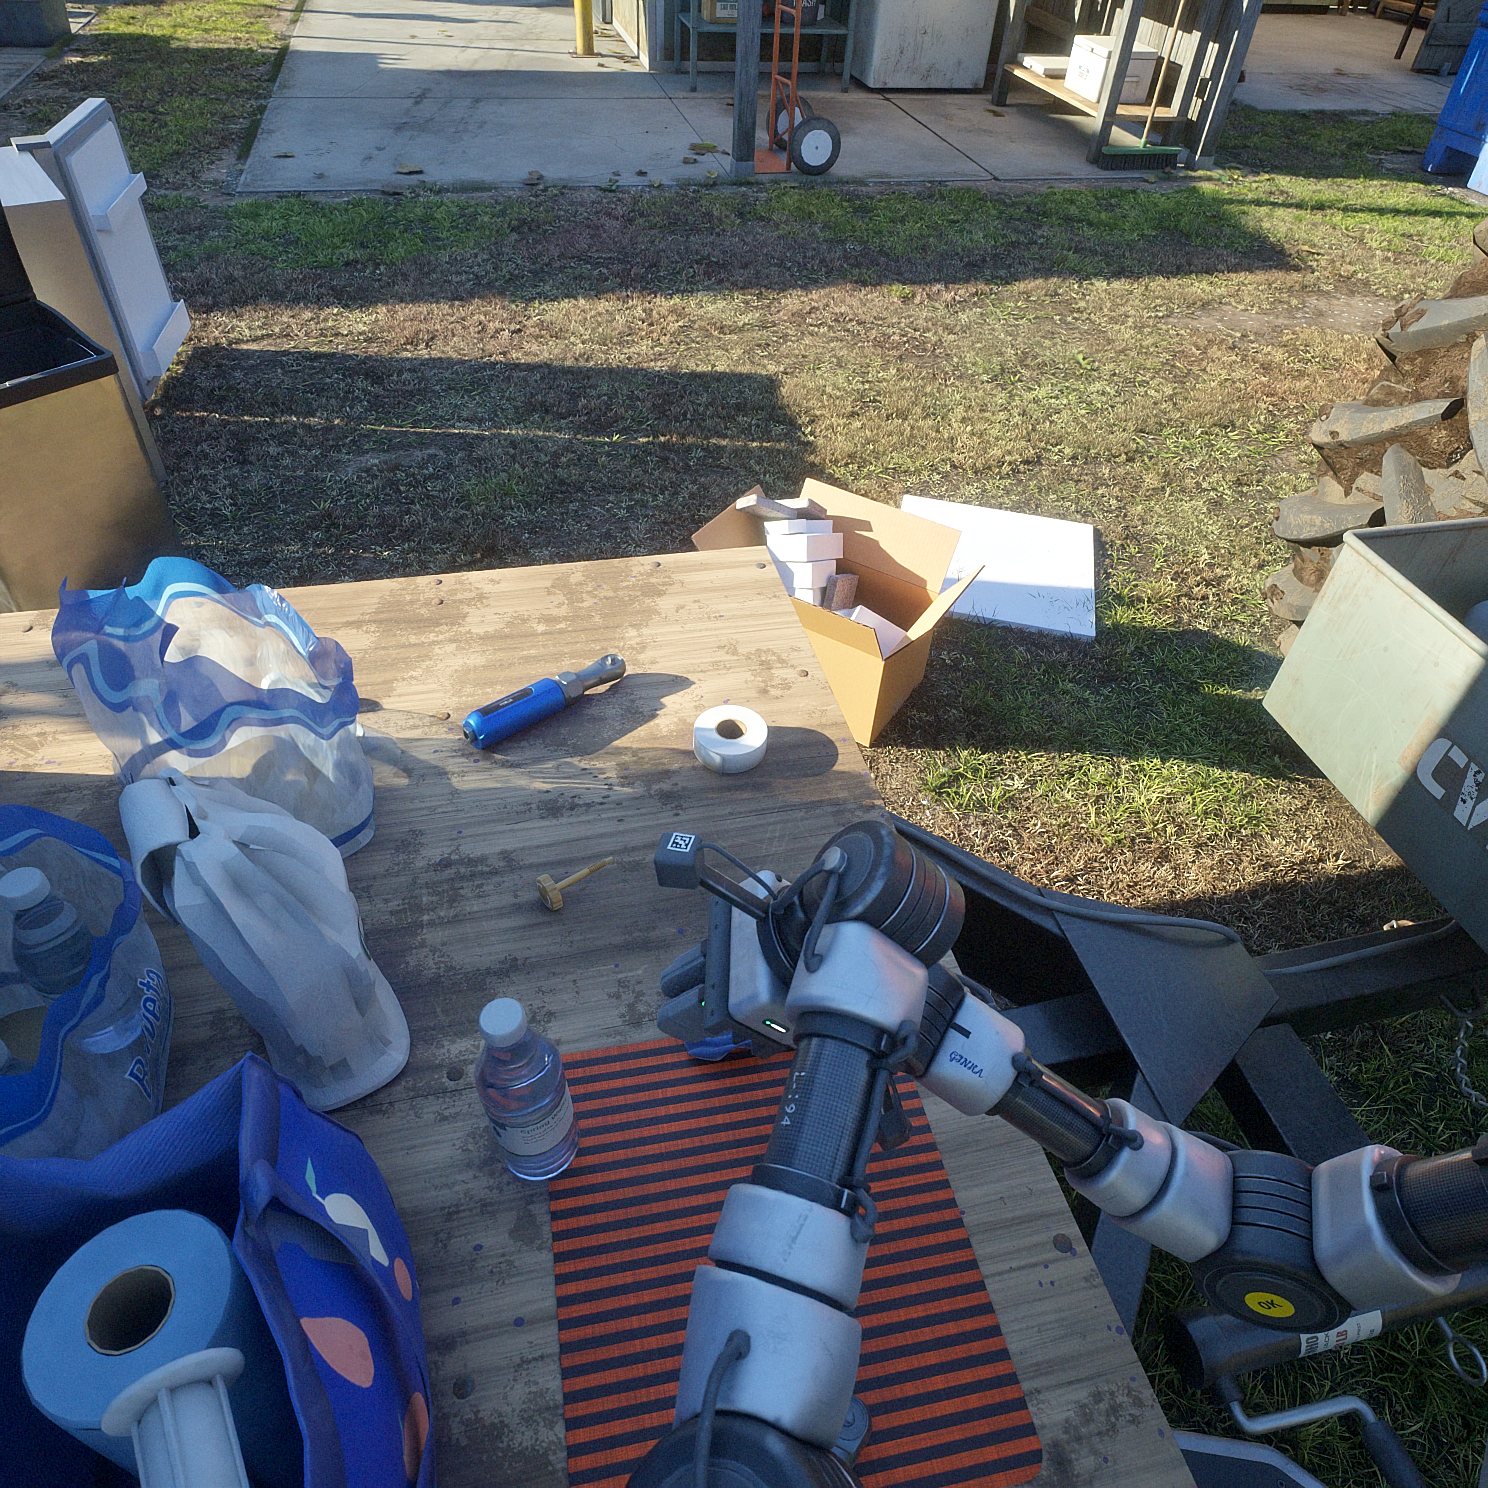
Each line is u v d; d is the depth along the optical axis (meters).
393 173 4.713
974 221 4.614
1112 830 1.948
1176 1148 0.718
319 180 4.583
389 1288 0.597
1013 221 4.633
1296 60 7.965
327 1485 0.456
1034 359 3.532
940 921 0.572
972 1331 0.770
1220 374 3.513
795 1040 0.551
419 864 1.068
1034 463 2.992
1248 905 1.824
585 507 2.680
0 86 5.484
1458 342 1.526
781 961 0.596
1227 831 1.958
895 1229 0.821
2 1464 0.606
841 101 6.200
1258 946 1.759
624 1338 0.755
